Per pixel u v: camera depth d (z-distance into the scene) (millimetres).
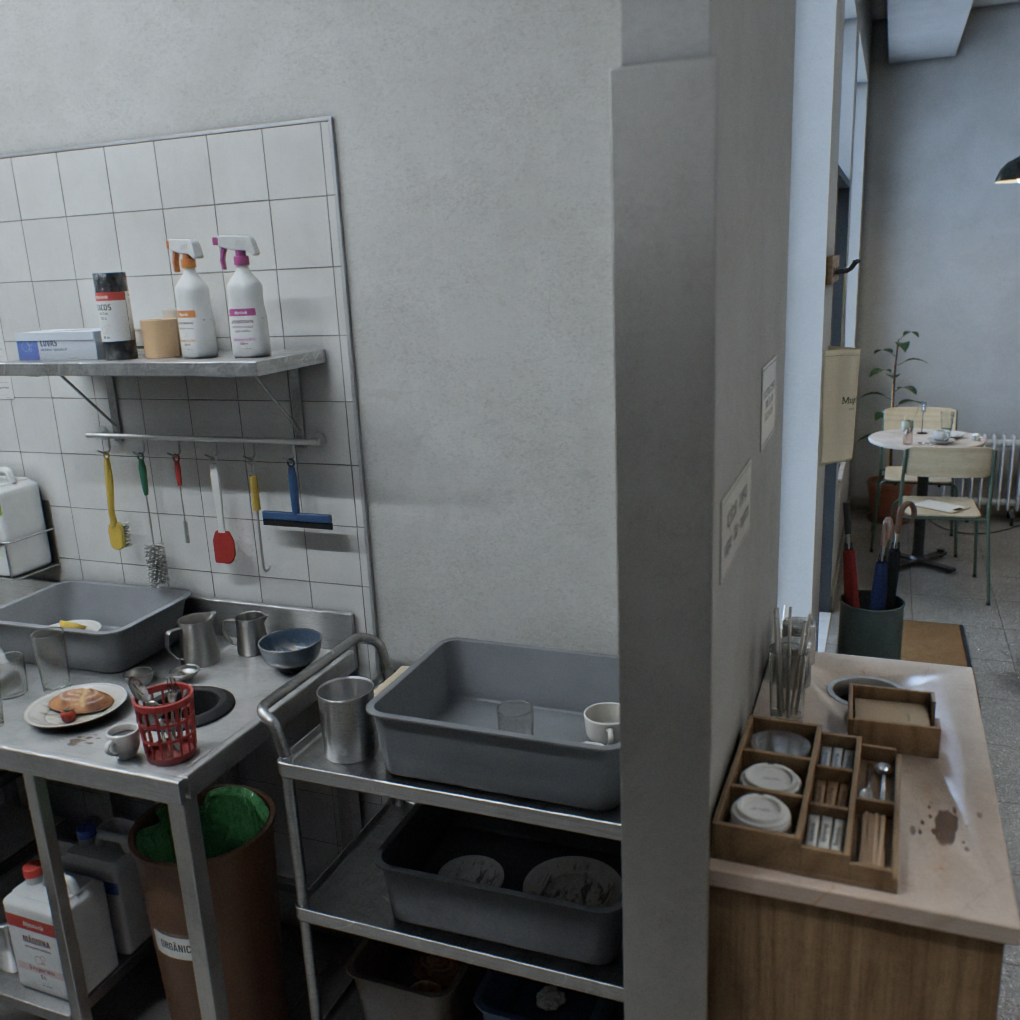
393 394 2111
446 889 1836
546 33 1787
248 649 2307
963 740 1635
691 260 1090
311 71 1983
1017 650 4225
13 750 1894
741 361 1398
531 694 2067
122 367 2035
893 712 1674
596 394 1936
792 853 1298
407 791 1750
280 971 2213
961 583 5087
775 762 1509
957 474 4667
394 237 2011
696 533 1173
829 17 2853
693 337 1112
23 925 2134
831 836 1365
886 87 5916
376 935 1875
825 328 3211
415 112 1922
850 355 3265
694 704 1234
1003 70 5668
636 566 1214
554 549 2063
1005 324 6012
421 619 2240
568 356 1937
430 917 1879
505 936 1825
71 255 2335
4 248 2409
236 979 2089
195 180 2147
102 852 2279
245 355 1997
